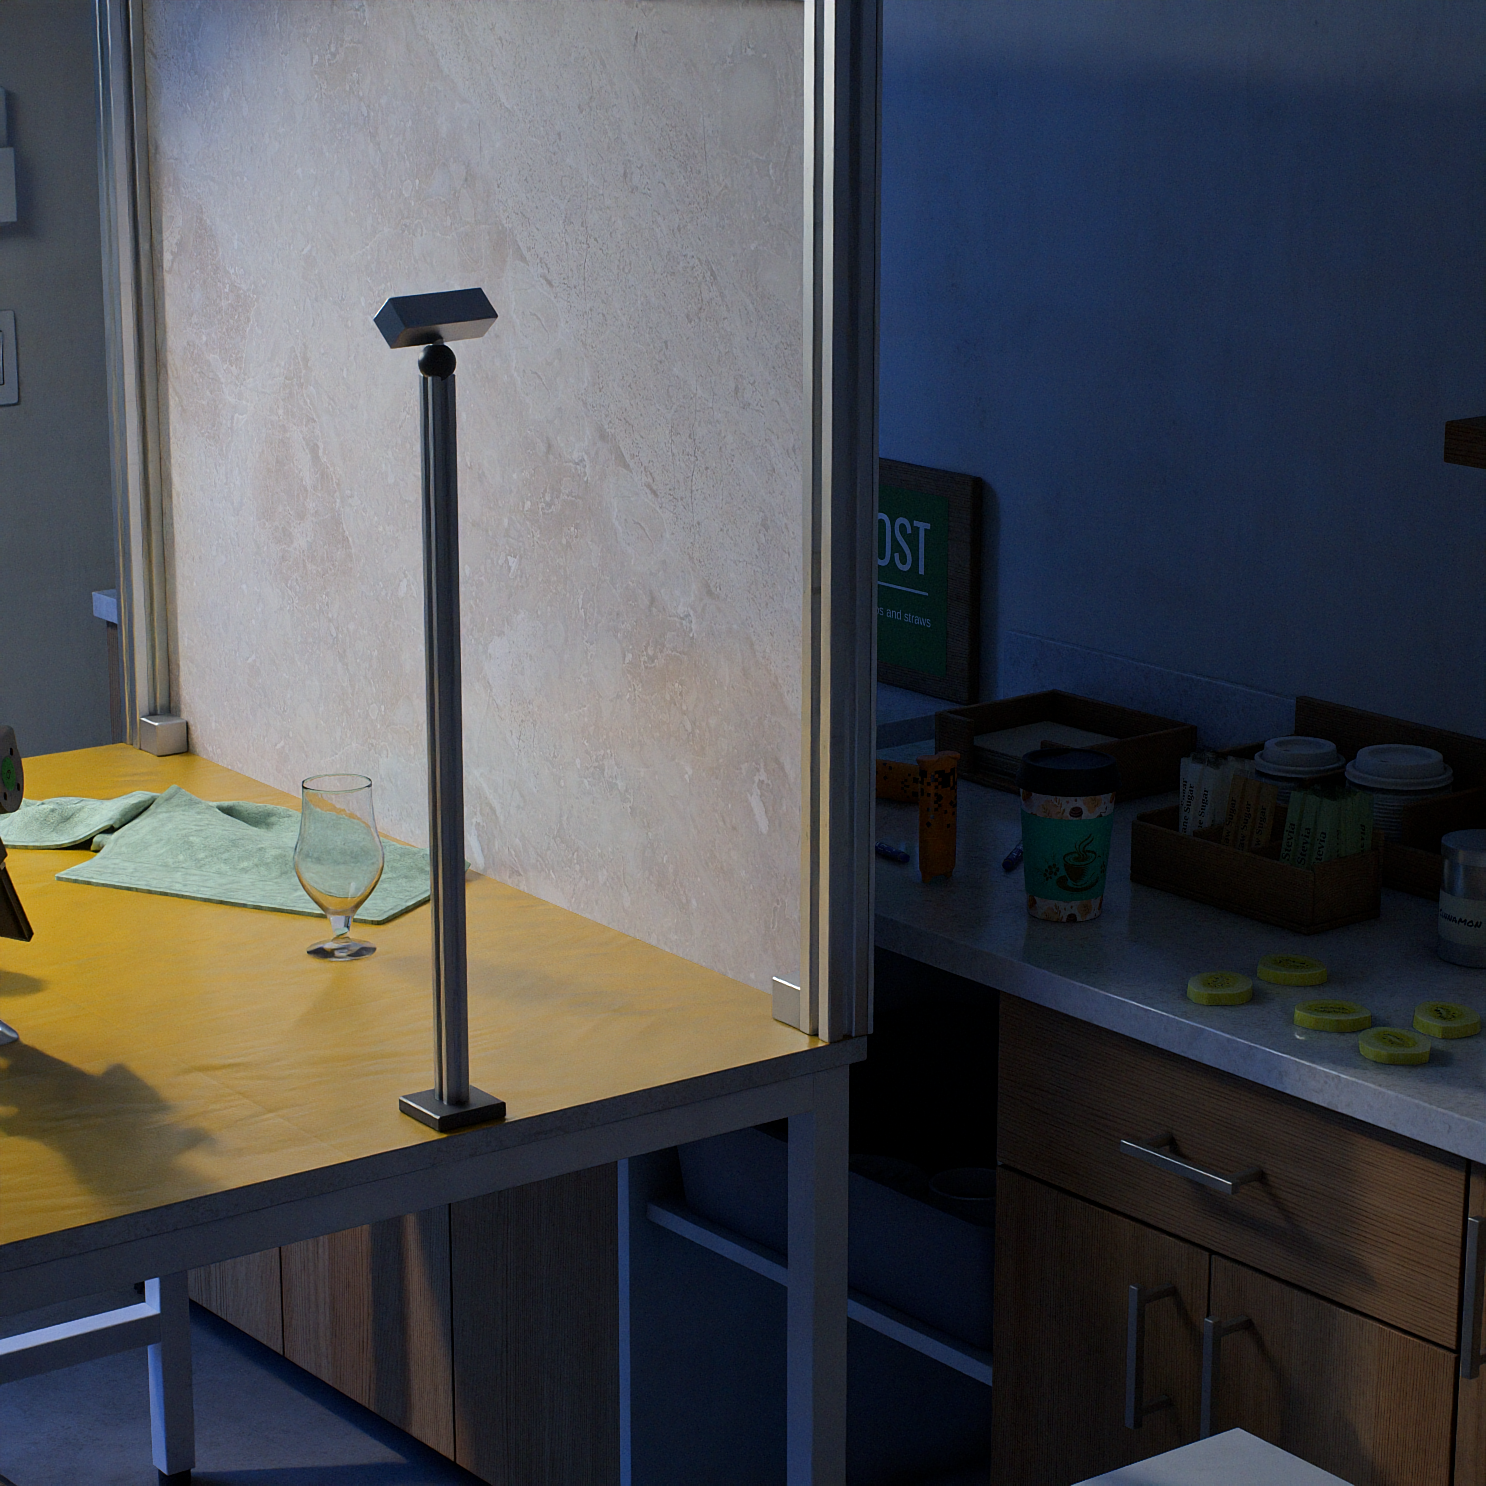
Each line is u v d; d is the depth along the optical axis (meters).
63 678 4.414
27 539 4.346
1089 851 2.935
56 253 4.297
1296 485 3.281
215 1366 4.307
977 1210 3.195
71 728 4.434
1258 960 2.850
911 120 3.627
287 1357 4.177
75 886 3.268
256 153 3.460
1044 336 3.519
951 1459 3.764
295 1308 4.143
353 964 3.037
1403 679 3.212
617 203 2.972
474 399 3.200
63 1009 2.916
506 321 3.138
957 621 3.659
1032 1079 2.885
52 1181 2.535
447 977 2.634
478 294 2.547
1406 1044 2.615
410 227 3.247
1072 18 3.421
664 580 2.996
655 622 3.016
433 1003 2.652
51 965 3.033
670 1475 3.516
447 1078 2.652
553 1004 2.930
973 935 2.916
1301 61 3.197
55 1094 2.714
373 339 3.330
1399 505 3.185
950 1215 3.040
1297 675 3.316
